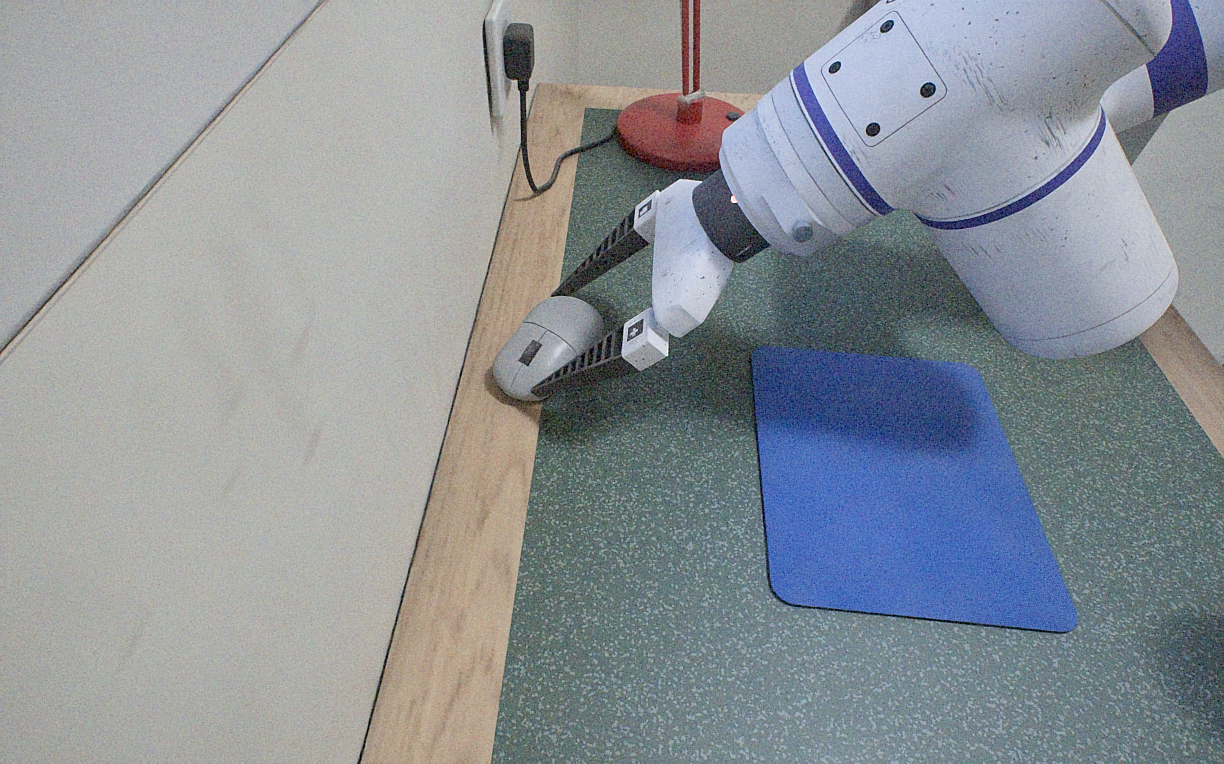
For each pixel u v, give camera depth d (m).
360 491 0.335
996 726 0.370
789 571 0.425
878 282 0.629
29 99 0.133
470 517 0.448
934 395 0.530
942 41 0.305
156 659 0.184
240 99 0.208
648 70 1.702
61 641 0.151
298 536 0.268
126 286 0.164
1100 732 0.370
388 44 0.333
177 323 0.184
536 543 0.437
